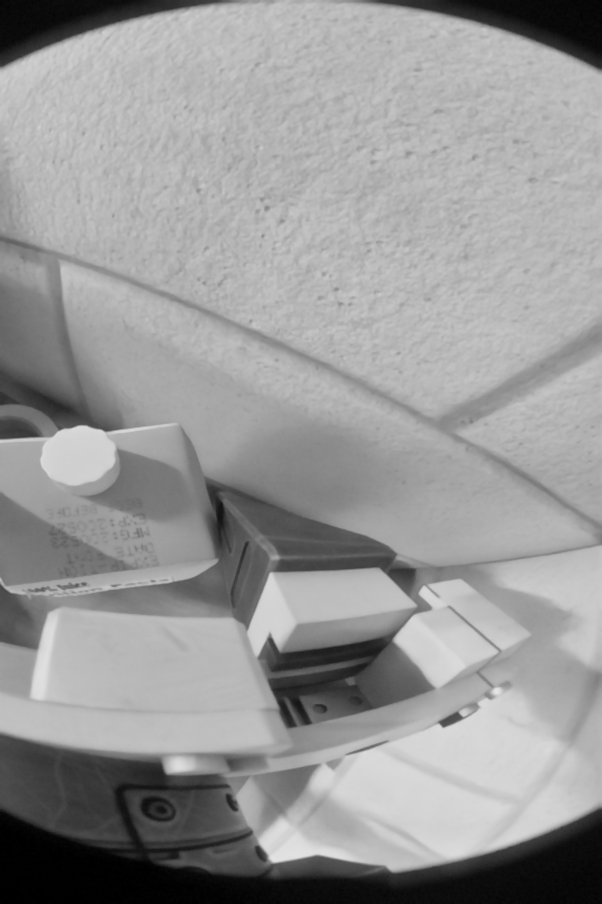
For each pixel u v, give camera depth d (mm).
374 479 195
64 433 77
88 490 76
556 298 68
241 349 133
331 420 157
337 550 60
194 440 228
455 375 108
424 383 117
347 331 108
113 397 212
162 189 71
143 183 69
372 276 86
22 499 71
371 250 78
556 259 58
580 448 113
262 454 212
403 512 224
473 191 51
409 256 76
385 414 141
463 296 81
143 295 121
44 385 239
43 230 92
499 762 86
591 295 61
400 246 74
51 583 65
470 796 63
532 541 205
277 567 54
